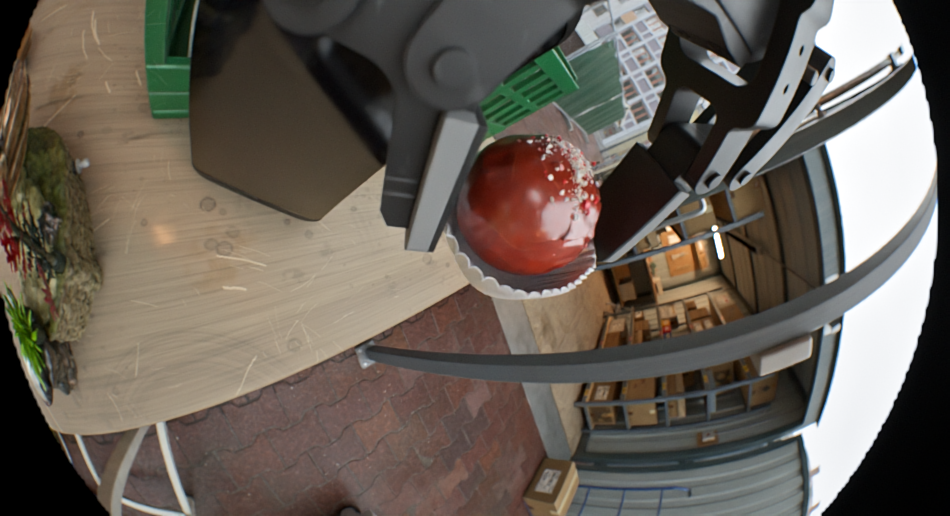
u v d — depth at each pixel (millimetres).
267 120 80
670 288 4168
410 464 798
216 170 105
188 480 212
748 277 2286
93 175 51
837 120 148
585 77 4678
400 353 781
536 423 1519
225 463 348
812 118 297
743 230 2150
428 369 680
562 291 62
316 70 66
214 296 99
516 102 302
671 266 4183
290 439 550
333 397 737
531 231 53
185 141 105
